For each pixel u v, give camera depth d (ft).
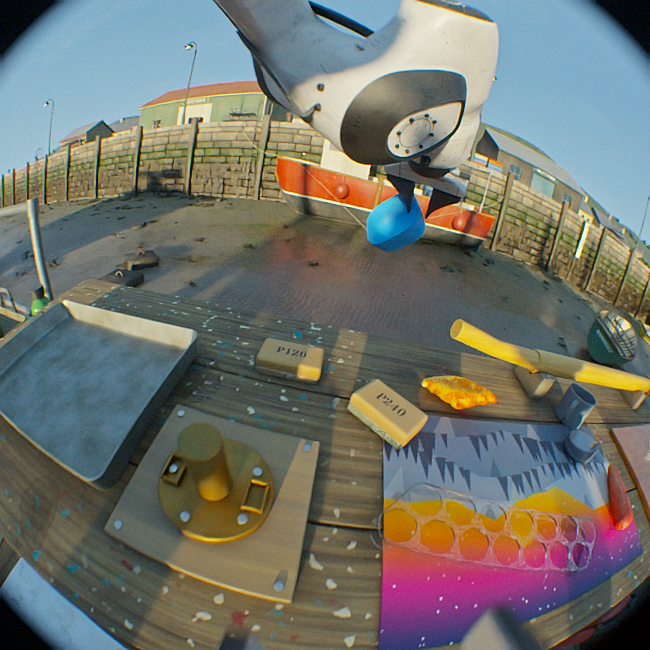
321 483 0.960
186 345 1.458
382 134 0.473
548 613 0.374
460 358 1.874
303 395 1.359
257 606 0.512
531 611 0.410
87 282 1.947
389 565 0.678
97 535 0.525
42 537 0.387
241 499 0.748
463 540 0.751
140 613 0.361
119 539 0.525
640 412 1.472
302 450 1.018
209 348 1.536
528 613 0.407
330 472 1.009
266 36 0.416
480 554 0.688
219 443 0.635
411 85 0.384
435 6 0.260
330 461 1.055
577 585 0.424
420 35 0.321
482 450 1.153
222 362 1.457
